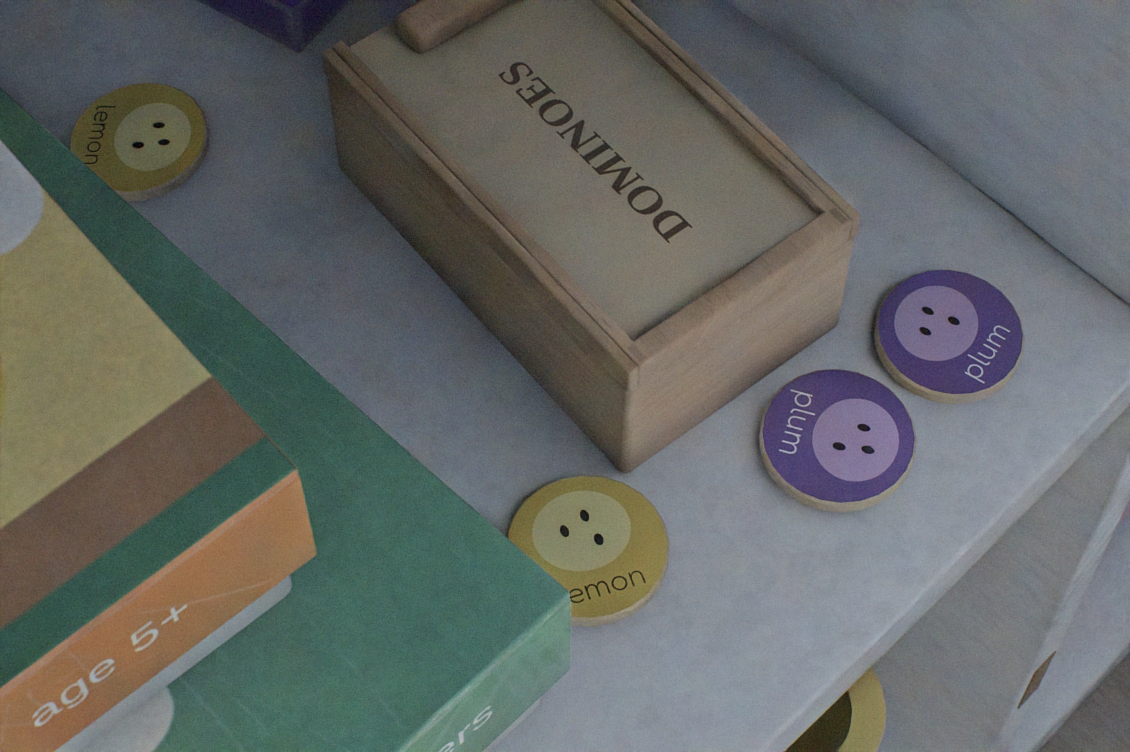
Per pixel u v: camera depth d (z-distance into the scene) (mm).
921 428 483
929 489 474
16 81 538
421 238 499
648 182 469
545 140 476
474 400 487
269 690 391
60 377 371
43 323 377
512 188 468
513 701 417
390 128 475
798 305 472
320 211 515
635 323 450
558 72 486
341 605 400
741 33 546
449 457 479
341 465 417
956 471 477
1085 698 838
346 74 481
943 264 507
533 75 486
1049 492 584
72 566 351
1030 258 508
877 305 501
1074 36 456
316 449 419
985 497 473
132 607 352
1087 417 484
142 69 539
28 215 390
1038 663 660
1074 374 491
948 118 512
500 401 486
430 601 401
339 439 420
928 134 523
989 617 658
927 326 493
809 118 531
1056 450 480
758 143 471
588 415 472
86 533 354
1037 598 627
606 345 442
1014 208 514
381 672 393
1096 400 487
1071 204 495
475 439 481
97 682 361
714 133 477
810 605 459
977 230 513
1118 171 474
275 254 508
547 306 456
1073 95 469
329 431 421
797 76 538
